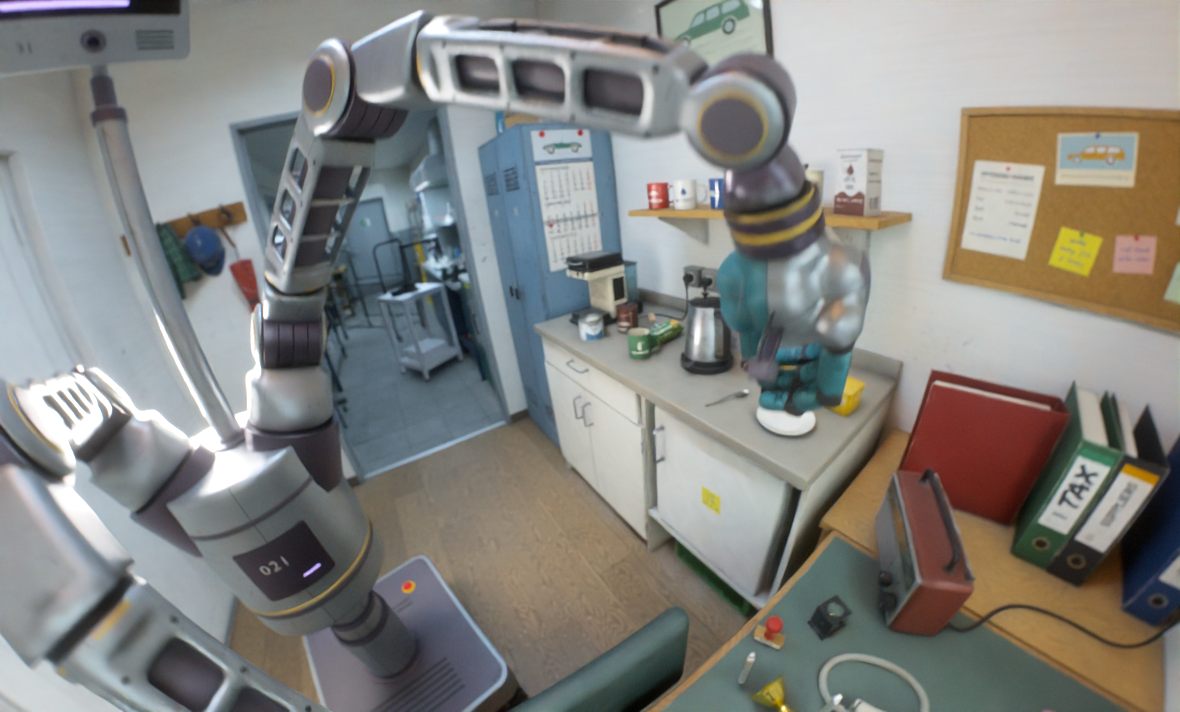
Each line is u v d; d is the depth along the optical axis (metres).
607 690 0.423
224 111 1.206
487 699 0.809
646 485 1.340
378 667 0.812
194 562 1.121
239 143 1.284
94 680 0.102
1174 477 0.332
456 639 0.968
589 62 0.234
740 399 0.970
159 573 0.905
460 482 2.053
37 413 0.146
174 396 1.334
